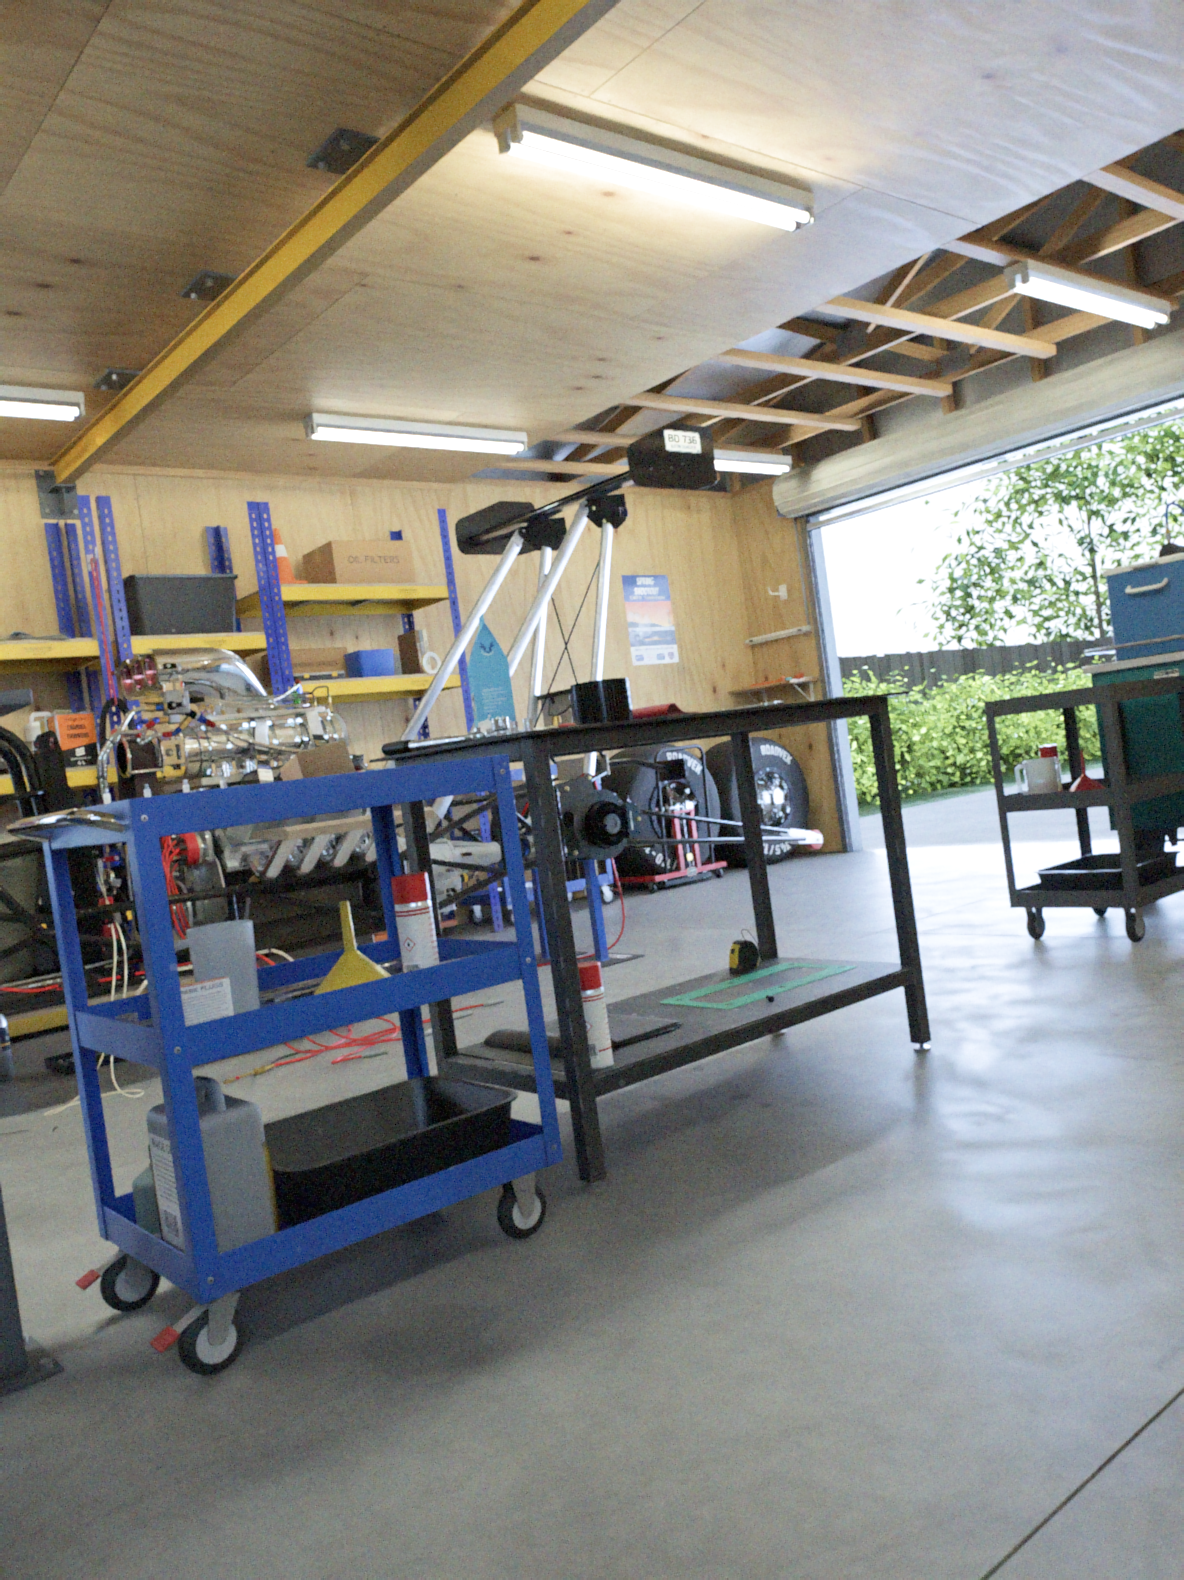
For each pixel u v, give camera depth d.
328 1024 1.907
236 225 3.704
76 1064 2.088
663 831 7.396
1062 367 6.857
